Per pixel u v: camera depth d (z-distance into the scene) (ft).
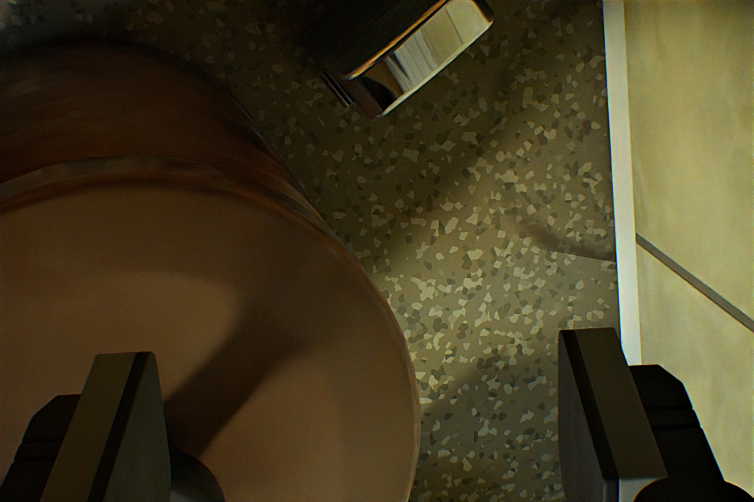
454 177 1.269
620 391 0.513
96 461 0.488
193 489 0.723
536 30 1.242
